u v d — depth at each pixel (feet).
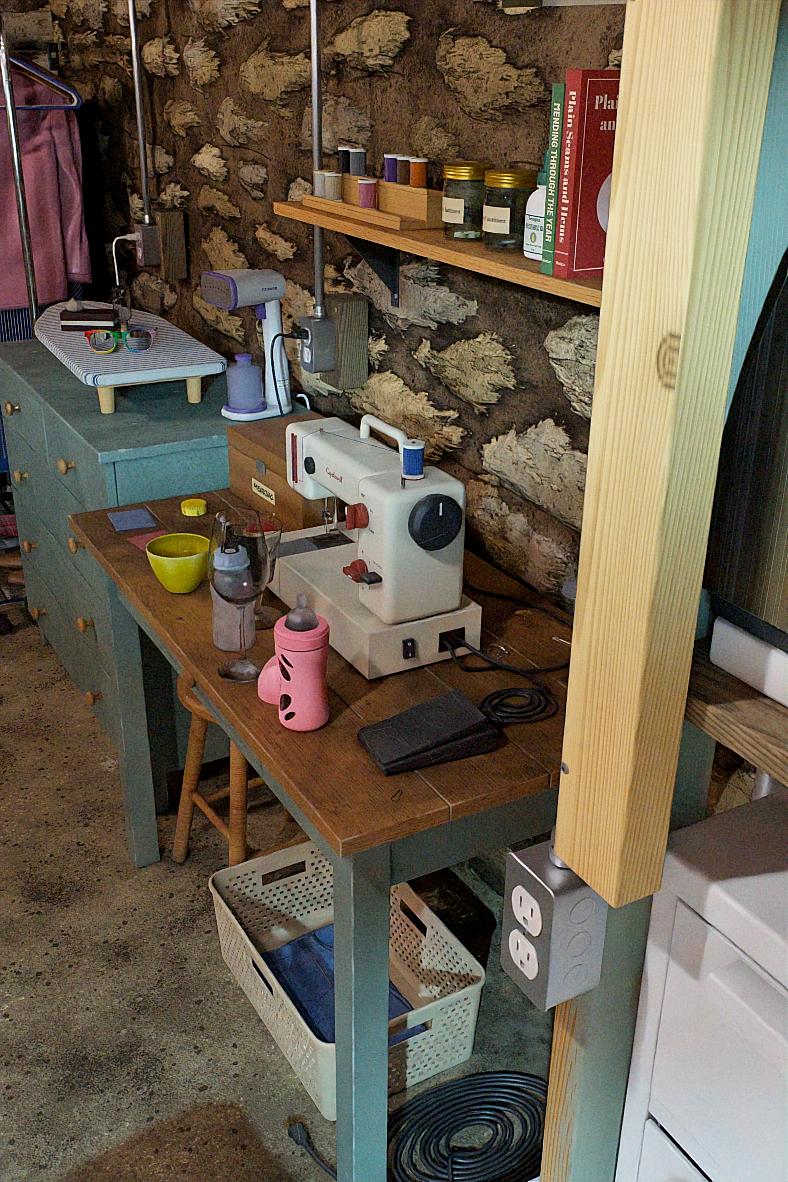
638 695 2.136
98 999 6.777
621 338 1.976
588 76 4.239
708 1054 2.514
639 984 2.809
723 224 1.806
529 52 5.525
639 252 1.895
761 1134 2.410
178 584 5.933
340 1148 5.203
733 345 1.914
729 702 2.188
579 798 2.372
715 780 5.382
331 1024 6.533
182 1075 6.284
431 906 7.543
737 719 2.133
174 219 9.933
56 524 8.828
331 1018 6.563
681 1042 2.592
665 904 2.563
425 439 7.029
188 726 8.238
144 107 10.373
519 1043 6.513
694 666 2.315
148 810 7.717
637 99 1.830
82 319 8.579
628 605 2.105
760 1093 2.386
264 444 6.871
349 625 5.224
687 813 2.642
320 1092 5.948
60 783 8.750
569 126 4.338
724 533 2.148
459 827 4.684
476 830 4.739
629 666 2.139
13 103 9.290
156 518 6.944
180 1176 5.724
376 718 4.904
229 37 8.539
